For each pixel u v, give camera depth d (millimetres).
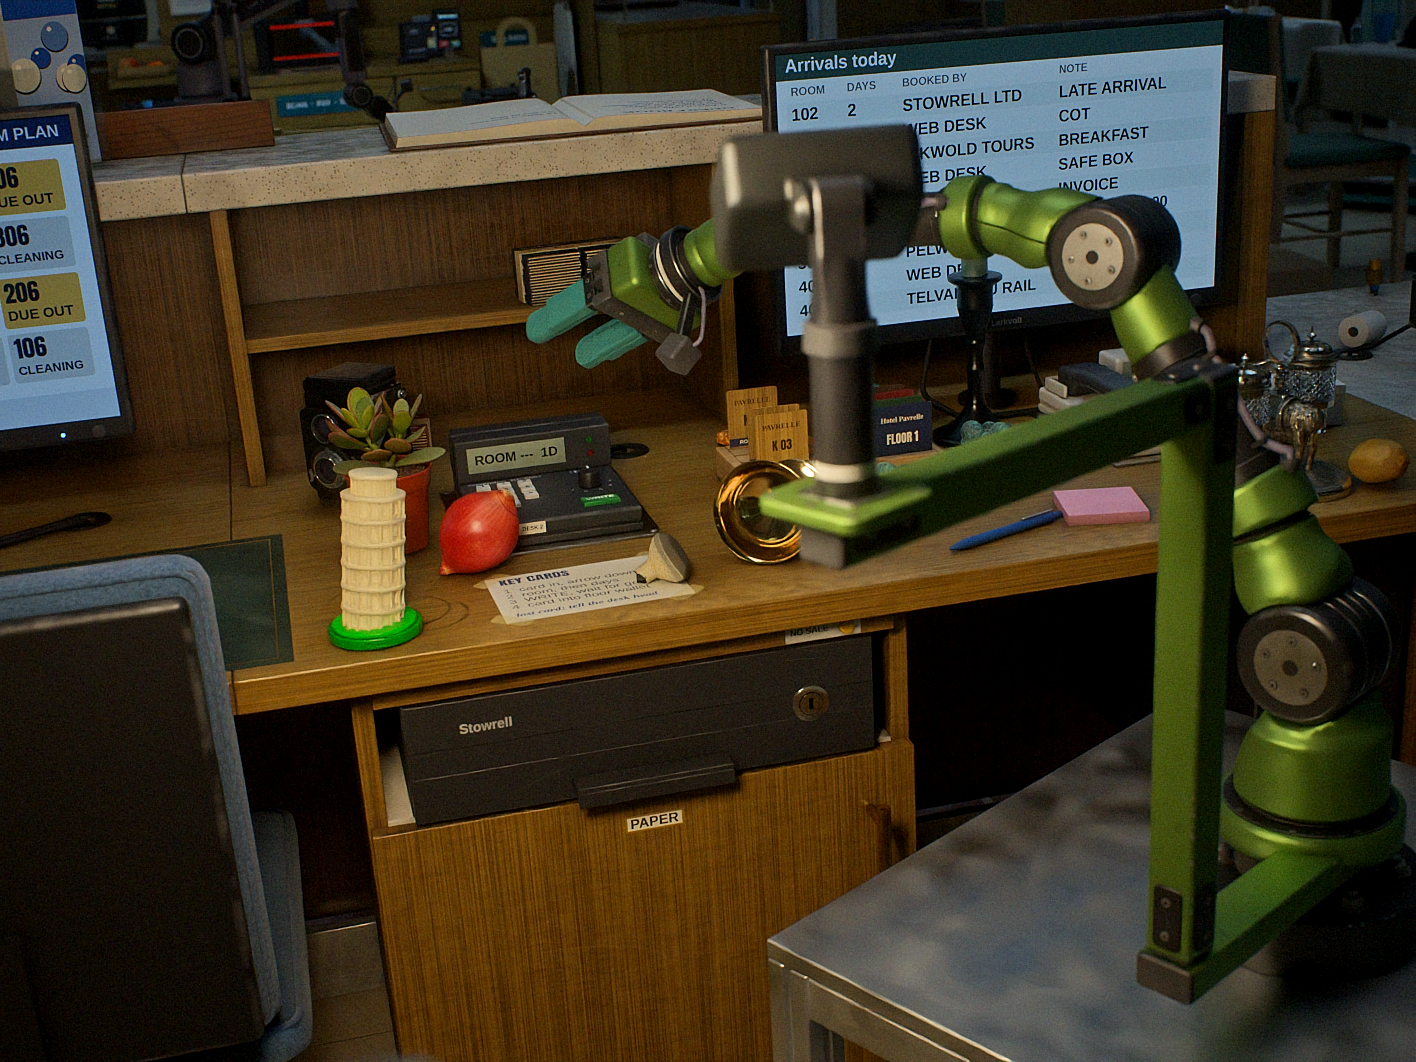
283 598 1591
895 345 2290
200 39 4041
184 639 1278
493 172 1874
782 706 1573
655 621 1494
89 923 1349
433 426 2118
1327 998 1204
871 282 1931
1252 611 1209
